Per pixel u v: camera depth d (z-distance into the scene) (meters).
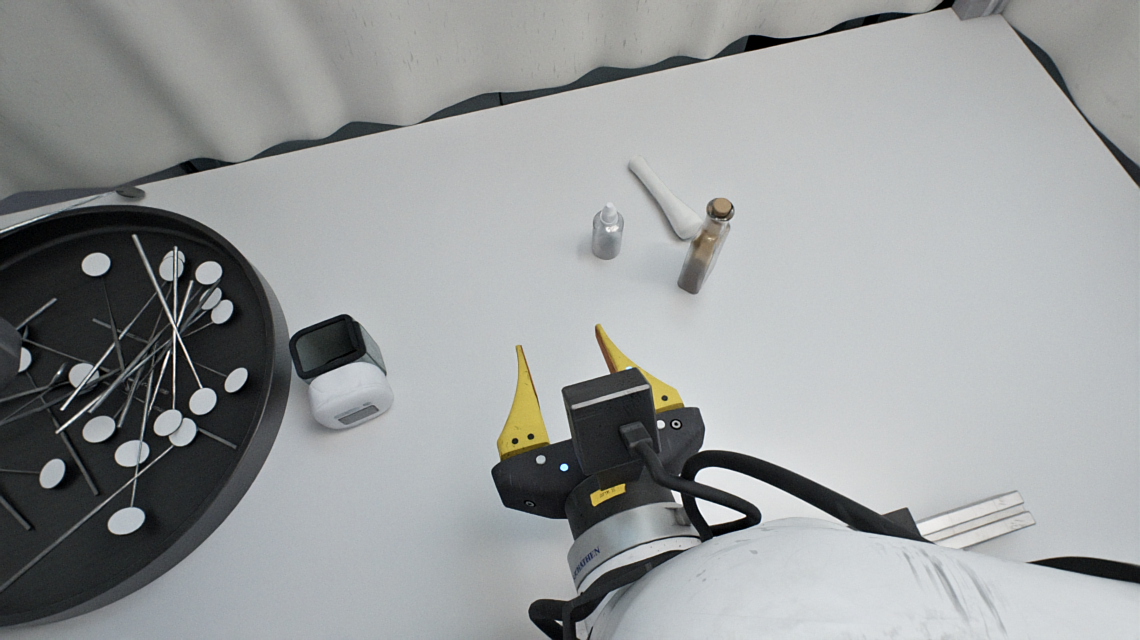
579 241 0.670
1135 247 0.669
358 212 0.685
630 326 0.630
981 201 0.693
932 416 0.592
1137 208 0.689
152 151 0.682
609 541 0.317
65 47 0.555
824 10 0.764
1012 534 0.549
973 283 0.650
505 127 0.734
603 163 0.713
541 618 0.231
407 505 0.558
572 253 0.664
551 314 0.635
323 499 0.560
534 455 0.371
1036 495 0.562
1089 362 0.615
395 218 0.682
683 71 0.770
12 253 0.647
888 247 0.668
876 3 0.794
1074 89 0.750
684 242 0.670
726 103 0.750
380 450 0.578
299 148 1.105
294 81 0.649
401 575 0.534
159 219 0.648
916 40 0.793
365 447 0.579
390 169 0.709
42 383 0.598
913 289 0.647
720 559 0.106
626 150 0.720
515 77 0.735
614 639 0.108
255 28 0.585
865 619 0.087
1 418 0.583
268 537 0.546
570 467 0.364
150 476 0.562
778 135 0.730
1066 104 0.750
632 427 0.299
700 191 0.697
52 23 0.534
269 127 0.699
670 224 0.679
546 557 0.540
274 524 0.551
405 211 0.686
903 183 0.702
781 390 0.602
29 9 0.519
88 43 0.559
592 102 0.750
